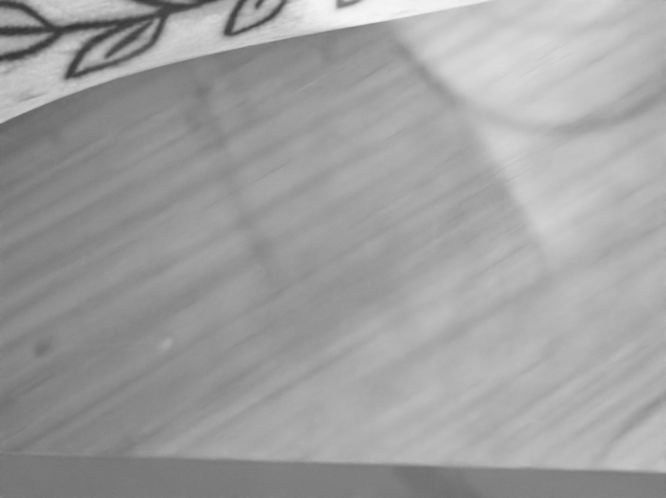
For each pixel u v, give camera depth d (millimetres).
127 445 234
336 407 249
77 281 225
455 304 255
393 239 247
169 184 228
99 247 225
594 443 275
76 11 202
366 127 240
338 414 250
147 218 227
